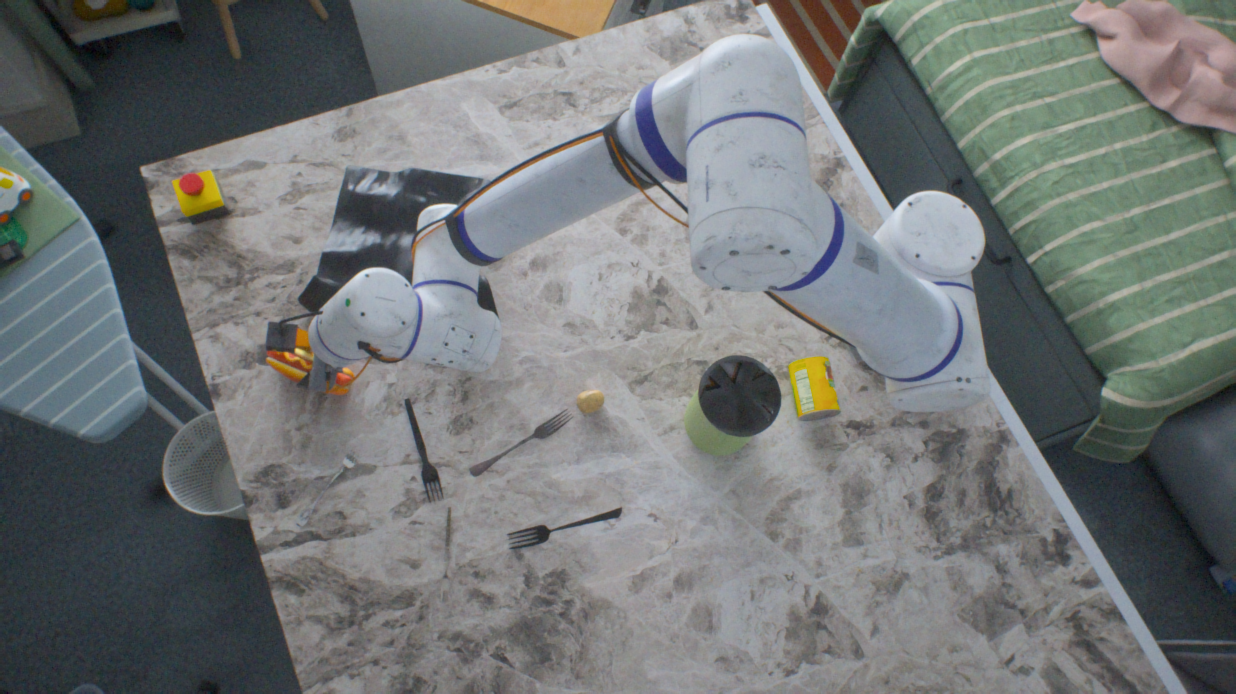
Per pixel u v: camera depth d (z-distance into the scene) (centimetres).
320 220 153.6
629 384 149.2
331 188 156.2
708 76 89.3
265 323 145.6
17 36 230.2
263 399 140.9
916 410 137.7
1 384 132.8
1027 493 150.4
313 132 160.0
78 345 136.3
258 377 142.1
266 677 202.1
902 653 138.0
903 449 150.7
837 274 94.9
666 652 133.9
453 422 143.1
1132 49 212.9
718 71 88.7
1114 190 206.7
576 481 141.9
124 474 214.9
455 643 130.8
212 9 267.8
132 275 233.8
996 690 137.6
